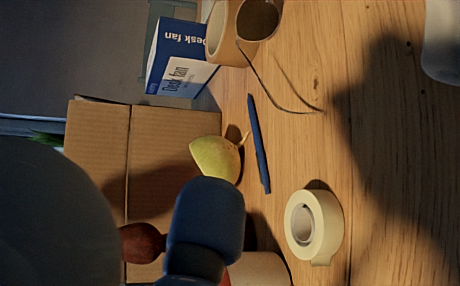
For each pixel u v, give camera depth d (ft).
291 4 0.977
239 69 1.409
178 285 0.241
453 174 0.432
